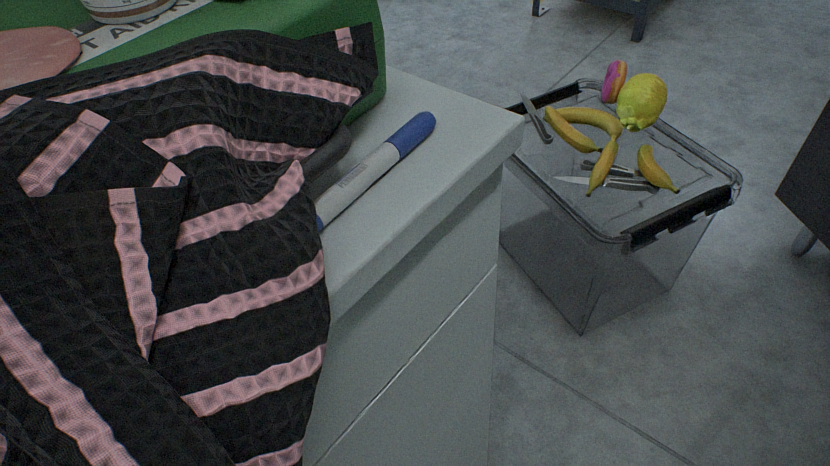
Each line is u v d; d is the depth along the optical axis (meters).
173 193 0.259
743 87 1.947
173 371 0.260
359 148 0.395
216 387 0.262
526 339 1.303
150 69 0.287
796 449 1.089
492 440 1.142
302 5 0.336
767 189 1.590
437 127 0.406
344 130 0.344
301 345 0.283
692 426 1.133
